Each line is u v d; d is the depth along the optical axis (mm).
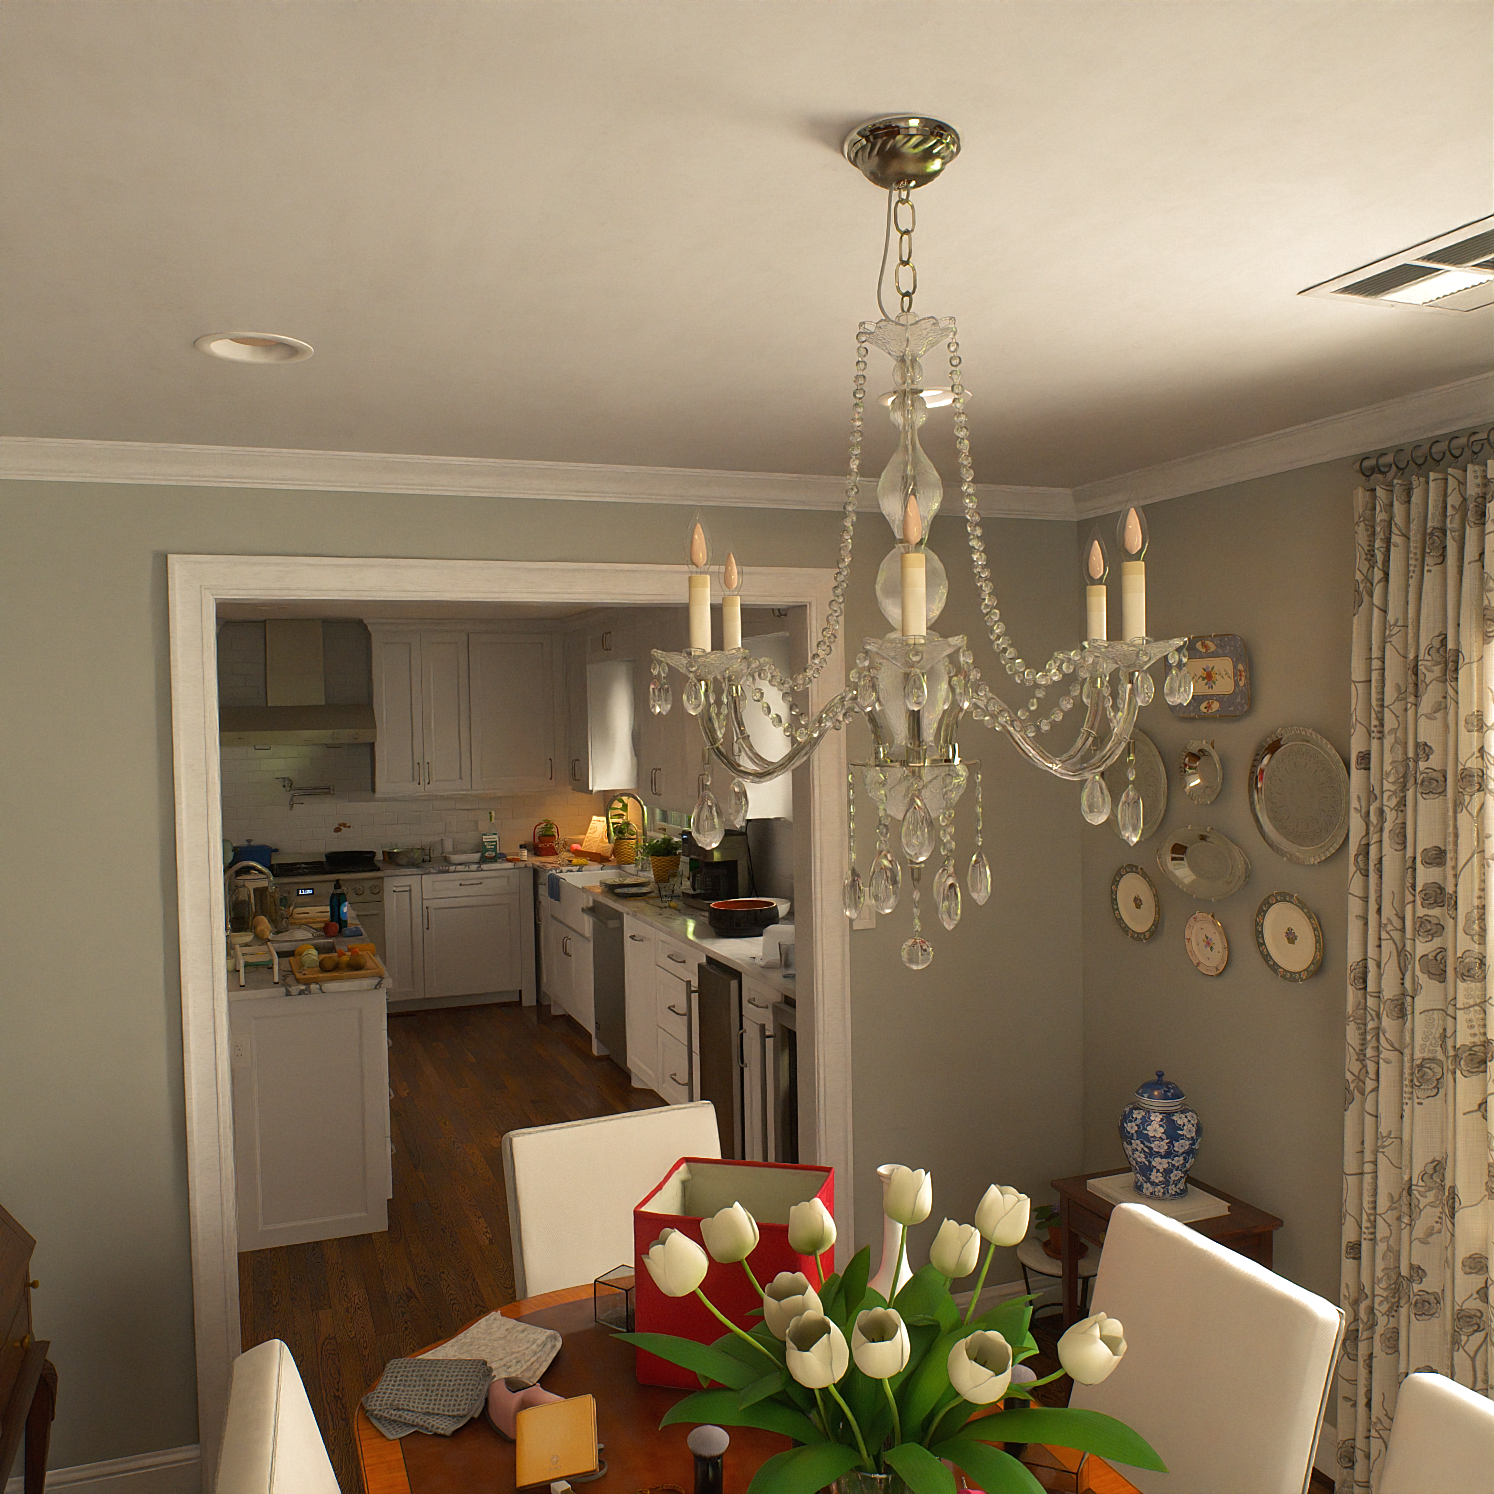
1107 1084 3789
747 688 5685
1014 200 1604
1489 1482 1489
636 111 1346
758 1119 4740
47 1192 2905
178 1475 2998
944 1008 3723
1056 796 3845
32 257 1720
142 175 1471
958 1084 3744
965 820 3736
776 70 1265
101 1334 2949
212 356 2204
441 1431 1929
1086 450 3196
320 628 8076
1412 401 2658
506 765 8471
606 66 1250
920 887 3687
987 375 2456
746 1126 4835
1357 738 2721
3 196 1517
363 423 2752
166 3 1116
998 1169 3798
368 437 2890
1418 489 2592
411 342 2164
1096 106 1351
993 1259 3798
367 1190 4613
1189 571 3401
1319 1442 3025
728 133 1403
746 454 3173
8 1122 2875
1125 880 3650
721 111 1350
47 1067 2901
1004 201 1606
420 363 2295
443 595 3186
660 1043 5829
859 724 3609
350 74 1252
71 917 2914
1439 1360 2579
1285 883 3113
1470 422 2595
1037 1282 3845
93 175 1467
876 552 3618
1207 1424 1915
